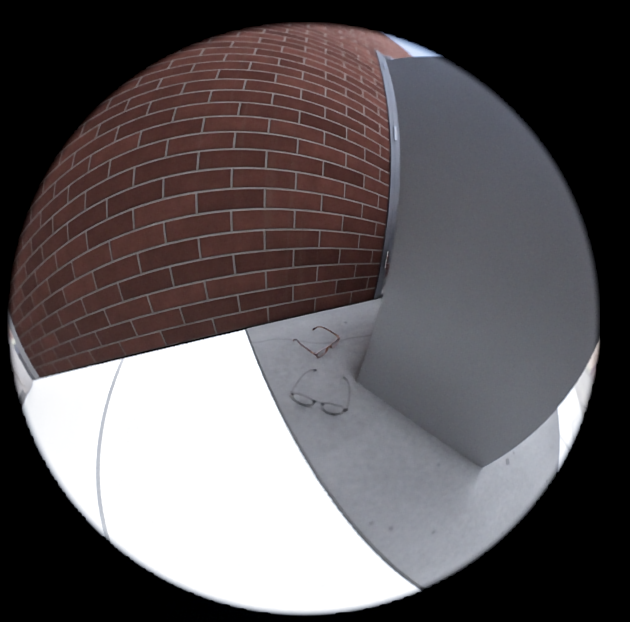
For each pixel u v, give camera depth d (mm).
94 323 305
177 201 337
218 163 333
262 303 660
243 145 329
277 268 619
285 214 527
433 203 180
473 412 193
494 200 93
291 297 710
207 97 141
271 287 645
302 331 669
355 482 220
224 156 327
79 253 178
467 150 80
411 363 308
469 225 148
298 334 651
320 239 639
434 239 206
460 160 102
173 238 389
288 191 486
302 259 648
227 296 576
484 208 114
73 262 168
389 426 328
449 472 178
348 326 713
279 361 523
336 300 841
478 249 150
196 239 431
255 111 256
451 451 224
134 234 305
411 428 312
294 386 442
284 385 443
